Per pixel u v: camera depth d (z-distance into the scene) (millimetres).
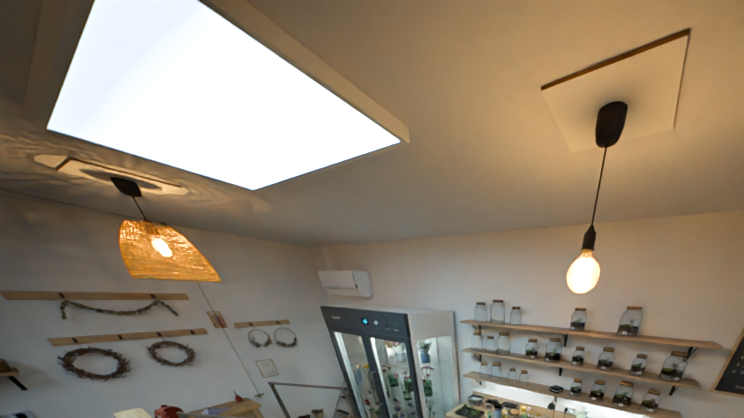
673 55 509
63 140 929
